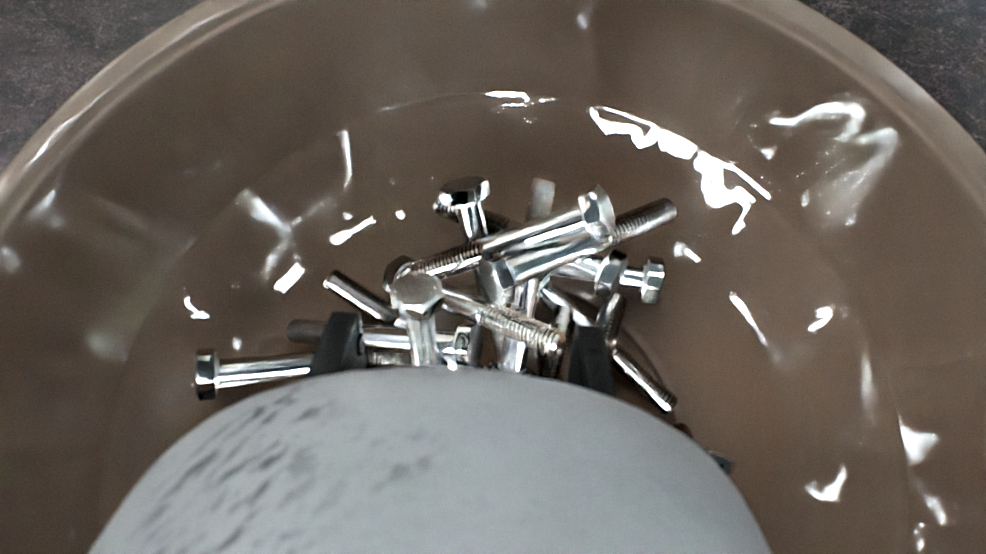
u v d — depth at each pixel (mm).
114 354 124
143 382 129
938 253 108
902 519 122
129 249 119
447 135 141
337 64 120
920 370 118
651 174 142
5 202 99
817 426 137
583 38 120
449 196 126
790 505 140
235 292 140
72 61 180
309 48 115
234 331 142
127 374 127
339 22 112
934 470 117
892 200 111
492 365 137
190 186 122
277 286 146
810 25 103
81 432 120
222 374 125
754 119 120
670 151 137
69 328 114
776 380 144
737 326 147
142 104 105
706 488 59
